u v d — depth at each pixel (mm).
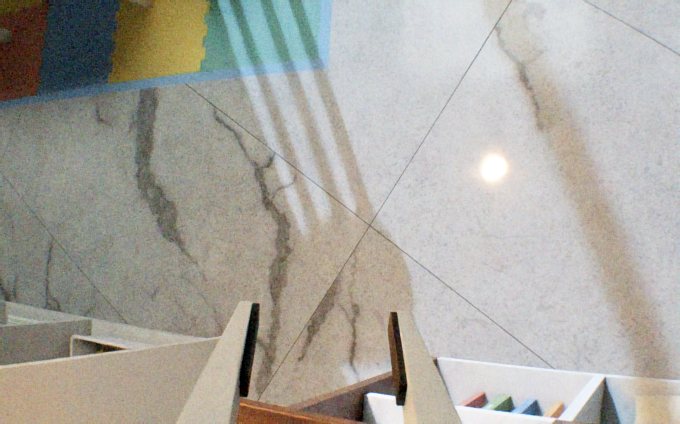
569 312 1195
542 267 1224
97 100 1818
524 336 1234
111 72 1787
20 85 2000
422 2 1361
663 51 1127
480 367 1131
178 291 1638
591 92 1191
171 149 1670
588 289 1181
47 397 1104
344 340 1414
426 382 159
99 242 1784
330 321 1432
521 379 1096
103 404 1220
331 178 1446
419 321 1336
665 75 1125
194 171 1630
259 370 1514
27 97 1977
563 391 1061
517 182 1254
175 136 1666
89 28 1848
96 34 1830
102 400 1218
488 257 1275
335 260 1433
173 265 1650
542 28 1239
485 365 1127
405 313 189
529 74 1249
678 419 908
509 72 1268
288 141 1502
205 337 1592
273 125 1524
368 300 1392
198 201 1619
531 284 1232
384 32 1400
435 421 146
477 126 1296
